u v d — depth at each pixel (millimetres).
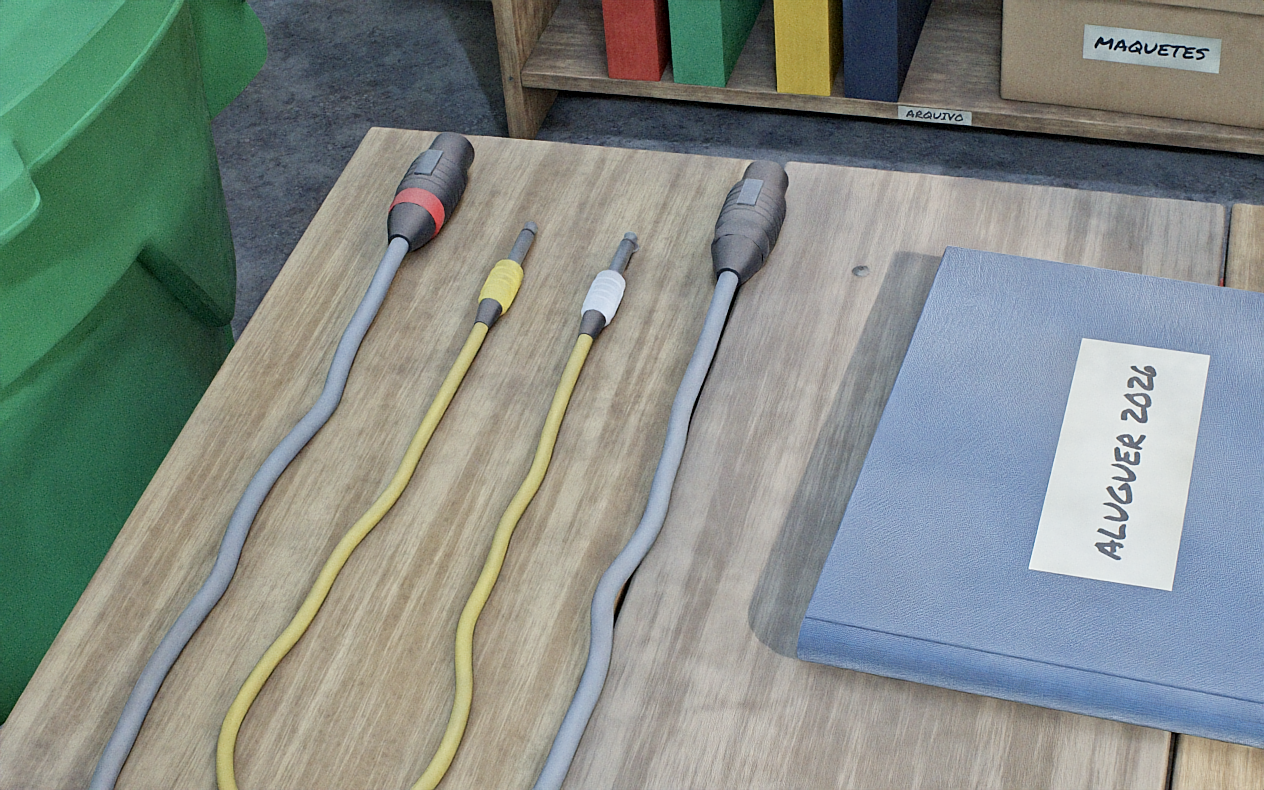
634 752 728
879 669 735
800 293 909
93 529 1088
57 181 961
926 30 2303
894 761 716
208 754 740
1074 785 701
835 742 724
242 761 737
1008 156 2288
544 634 772
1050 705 719
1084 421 808
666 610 776
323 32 2592
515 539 810
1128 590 741
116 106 996
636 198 969
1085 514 771
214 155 1178
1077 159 2275
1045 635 729
